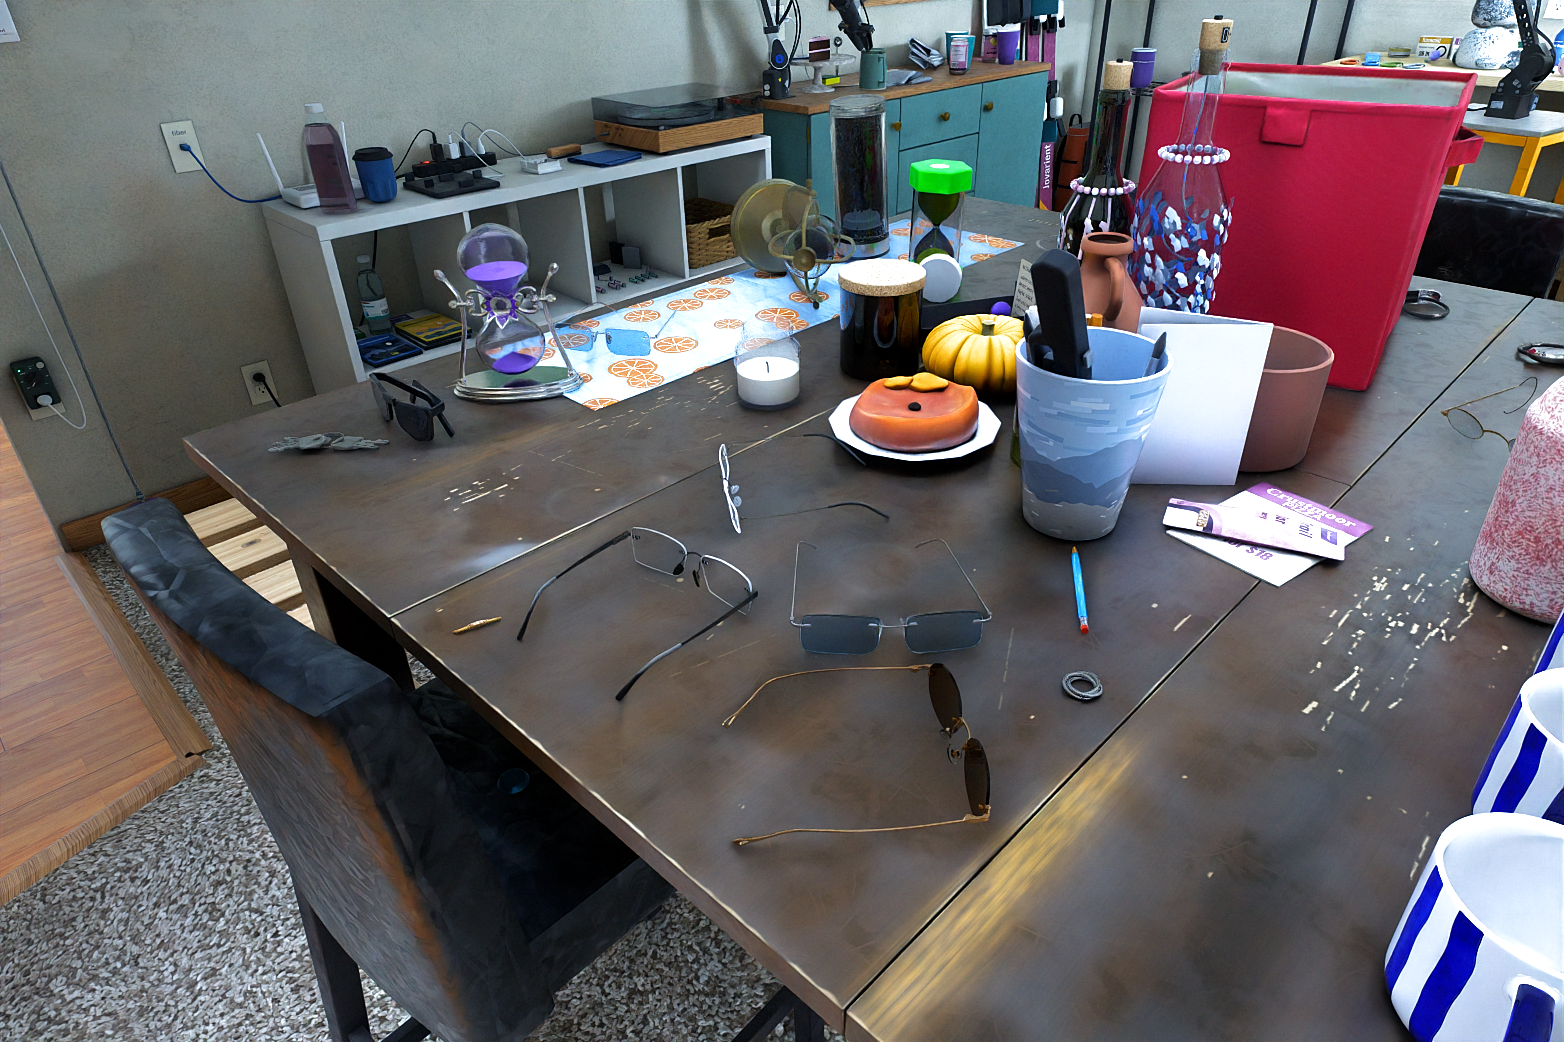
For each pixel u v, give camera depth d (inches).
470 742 40.38
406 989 32.40
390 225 95.58
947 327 41.94
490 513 34.28
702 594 29.85
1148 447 34.32
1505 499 27.54
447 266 107.49
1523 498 26.84
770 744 24.32
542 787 38.20
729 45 134.18
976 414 36.87
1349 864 20.86
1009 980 18.75
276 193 101.68
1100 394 28.33
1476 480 34.73
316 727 23.64
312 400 42.99
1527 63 116.48
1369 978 18.63
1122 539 31.96
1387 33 157.86
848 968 19.06
